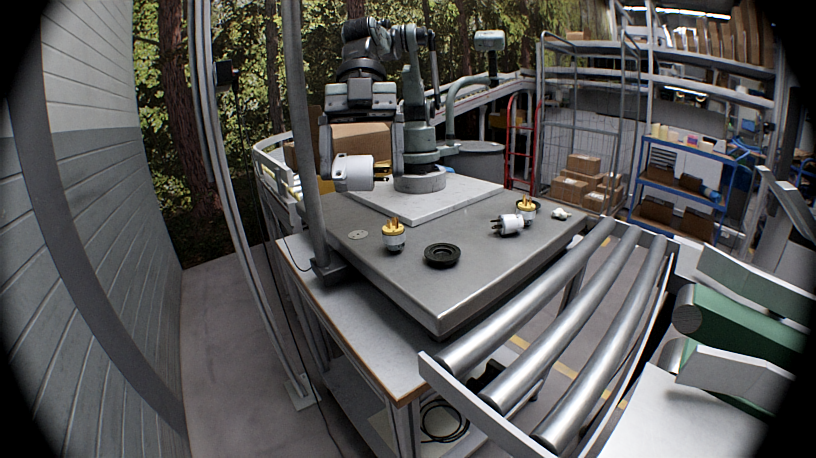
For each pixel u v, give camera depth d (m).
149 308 1.042
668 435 0.150
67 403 0.257
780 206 0.729
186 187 1.893
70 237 0.494
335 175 0.290
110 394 0.444
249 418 0.942
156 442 0.541
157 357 0.906
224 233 2.199
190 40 0.512
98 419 0.337
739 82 3.942
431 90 2.910
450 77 3.129
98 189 0.760
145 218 1.380
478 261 0.465
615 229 0.596
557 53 3.084
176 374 1.033
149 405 0.637
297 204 0.778
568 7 4.285
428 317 0.369
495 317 0.347
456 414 0.835
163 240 1.693
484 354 0.313
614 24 1.980
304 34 2.054
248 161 2.157
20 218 0.267
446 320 0.362
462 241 0.530
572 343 1.227
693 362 0.169
